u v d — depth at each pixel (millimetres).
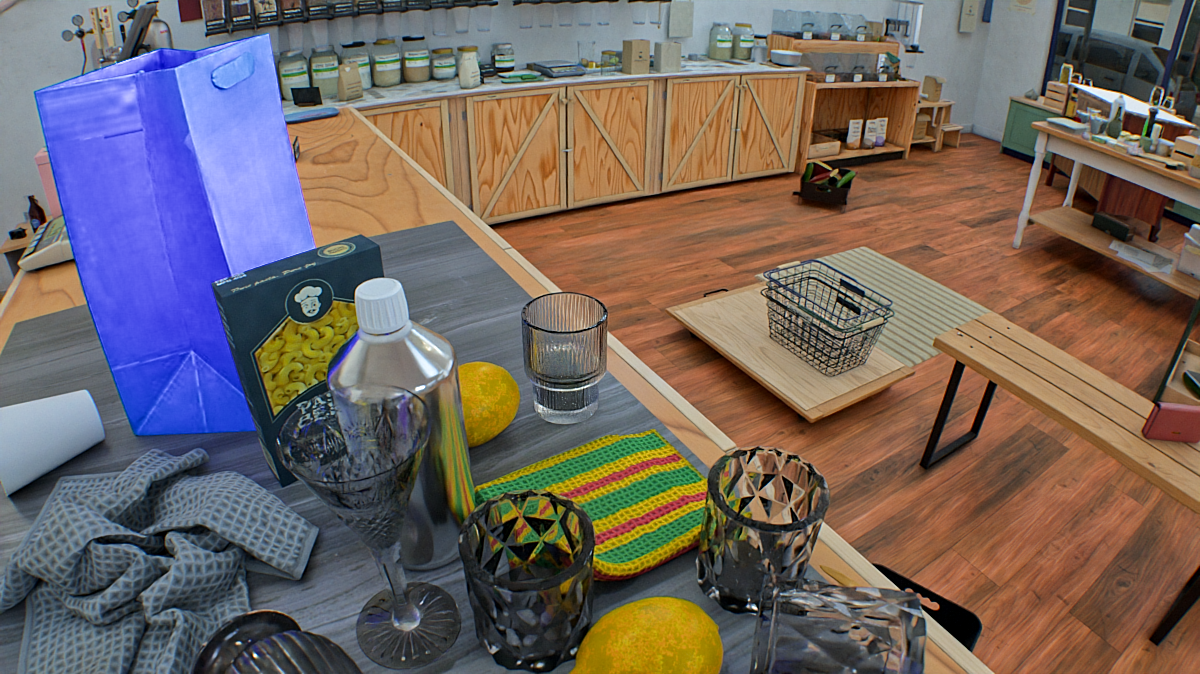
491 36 3665
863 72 4578
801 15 4707
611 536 504
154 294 551
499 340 772
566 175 3765
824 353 2249
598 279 3161
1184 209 4341
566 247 3482
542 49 3859
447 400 424
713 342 2483
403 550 463
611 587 475
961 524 1808
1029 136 5481
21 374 677
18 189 2677
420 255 976
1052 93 5217
